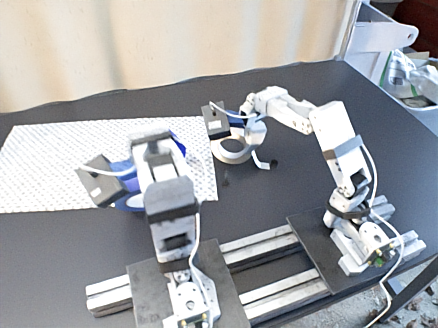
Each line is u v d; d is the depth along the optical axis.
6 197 0.657
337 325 1.224
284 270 0.565
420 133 0.863
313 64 1.127
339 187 0.483
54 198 0.660
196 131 0.833
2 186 0.678
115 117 0.871
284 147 0.803
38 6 0.720
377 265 0.475
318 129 0.466
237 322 0.456
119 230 0.614
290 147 0.804
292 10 0.979
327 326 1.222
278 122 0.878
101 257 0.573
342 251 0.540
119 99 0.934
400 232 0.629
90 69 0.894
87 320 0.493
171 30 0.891
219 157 0.747
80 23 0.796
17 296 0.512
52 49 0.804
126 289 0.492
